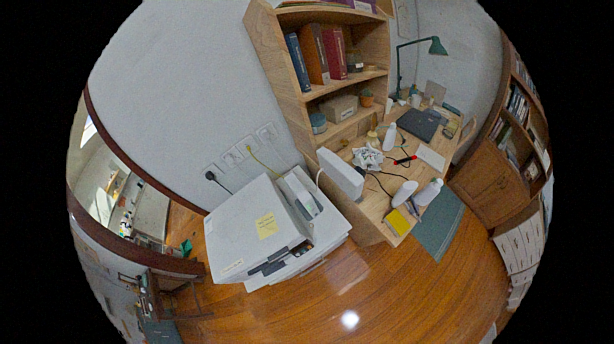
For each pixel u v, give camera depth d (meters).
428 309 0.407
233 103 0.367
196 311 0.685
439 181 0.232
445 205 0.836
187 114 0.282
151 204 1.422
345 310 0.655
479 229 0.518
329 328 0.581
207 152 0.417
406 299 0.555
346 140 0.495
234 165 0.526
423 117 0.533
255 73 0.336
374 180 0.433
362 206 0.394
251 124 0.464
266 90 0.403
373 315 0.568
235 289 0.889
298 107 0.328
